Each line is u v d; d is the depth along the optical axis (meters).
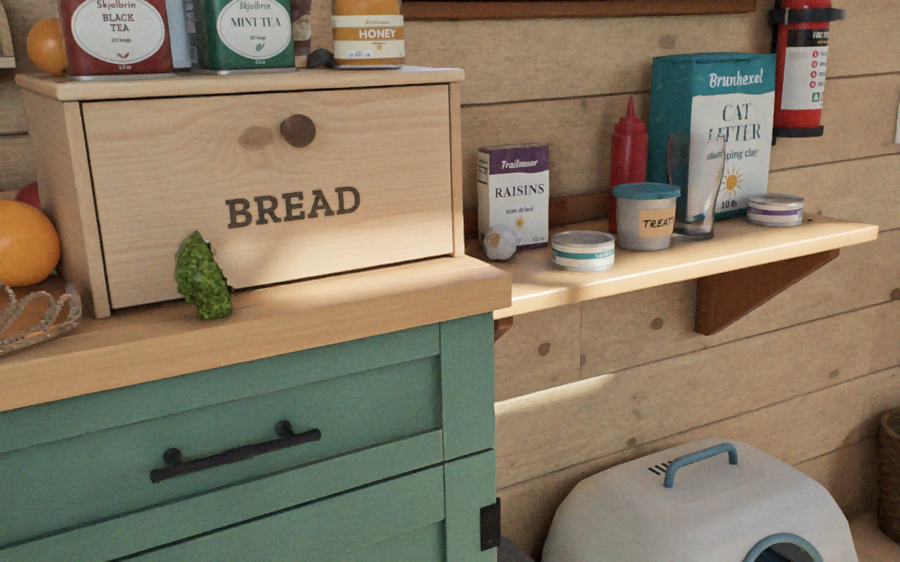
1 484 0.688
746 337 1.786
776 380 1.861
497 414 1.504
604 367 1.605
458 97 0.876
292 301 0.782
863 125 1.806
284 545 0.819
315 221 0.826
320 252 0.836
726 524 1.370
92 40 0.735
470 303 0.838
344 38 0.863
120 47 0.745
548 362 1.535
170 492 0.759
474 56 1.319
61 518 0.718
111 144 0.718
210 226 0.775
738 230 1.388
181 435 0.751
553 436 1.581
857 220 1.870
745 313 1.591
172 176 0.749
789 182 1.735
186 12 0.844
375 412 0.843
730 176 1.445
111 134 0.716
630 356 1.631
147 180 0.739
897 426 2.074
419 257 0.895
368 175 0.844
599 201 1.486
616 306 1.584
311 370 0.790
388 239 0.871
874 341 2.004
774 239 1.325
